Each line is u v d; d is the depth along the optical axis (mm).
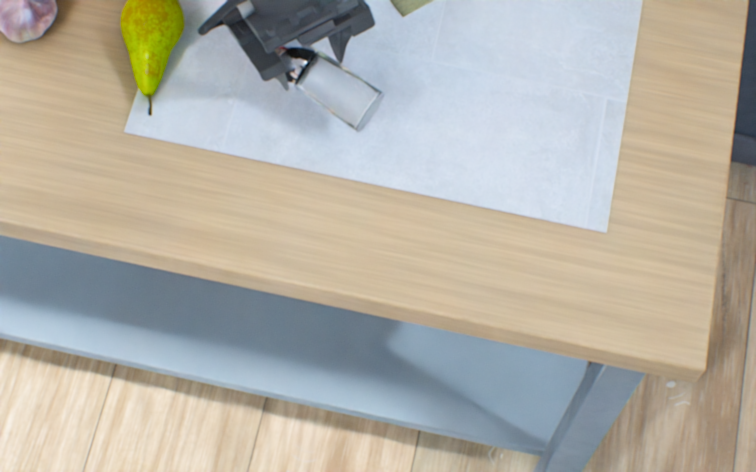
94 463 1879
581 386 1439
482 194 1239
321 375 1732
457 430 1708
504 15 1320
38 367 1933
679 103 1287
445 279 1205
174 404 1918
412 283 1202
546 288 1204
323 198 1234
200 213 1223
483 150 1258
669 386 1953
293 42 1184
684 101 1288
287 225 1221
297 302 1772
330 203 1232
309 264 1206
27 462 1876
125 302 1764
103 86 1274
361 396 1722
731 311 2004
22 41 1277
